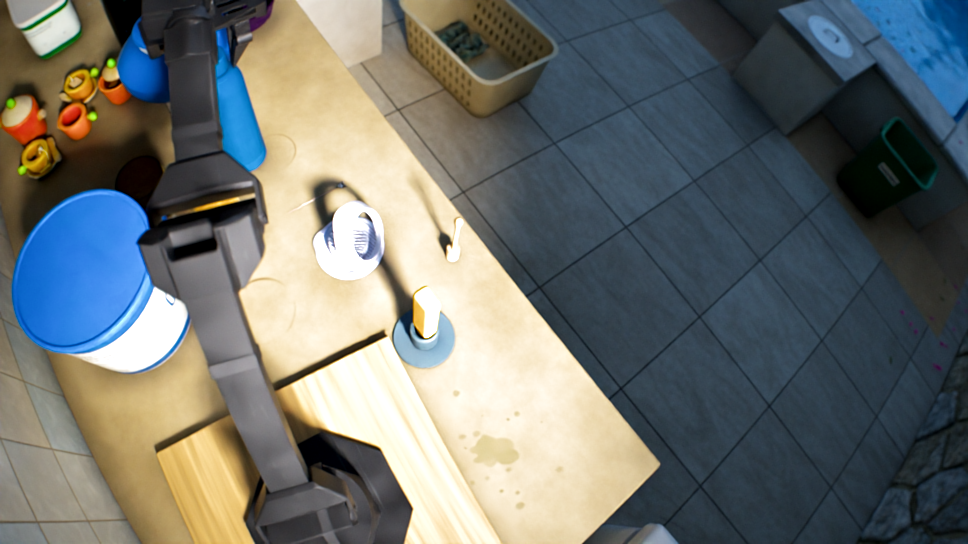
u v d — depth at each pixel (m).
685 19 2.587
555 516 0.700
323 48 0.804
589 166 2.030
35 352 0.477
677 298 1.971
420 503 0.633
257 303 0.648
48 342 0.395
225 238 0.332
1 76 0.556
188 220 0.343
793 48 2.191
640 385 1.806
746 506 1.796
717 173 2.259
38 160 0.535
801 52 2.175
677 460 1.764
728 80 2.521
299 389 0.623
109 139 0.621
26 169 0.543
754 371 1.988
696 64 2.476
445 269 0.759
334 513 0.475
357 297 0.701
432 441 0.664
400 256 0.741
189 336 0.600
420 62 1.909
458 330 0.737
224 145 0.620
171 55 0.335
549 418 0.742
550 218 1.895
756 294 2.112
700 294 2.013
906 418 2.215
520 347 0.761
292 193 0.711
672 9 2.581
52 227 0.424
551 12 2.262
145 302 0.468
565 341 1.764
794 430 1.969
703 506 1.742
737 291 2.082
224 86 0.533
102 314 0.428
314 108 0.764
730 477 1.811
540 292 1.789
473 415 0.707
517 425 0.724
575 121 2.082
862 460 2.045
